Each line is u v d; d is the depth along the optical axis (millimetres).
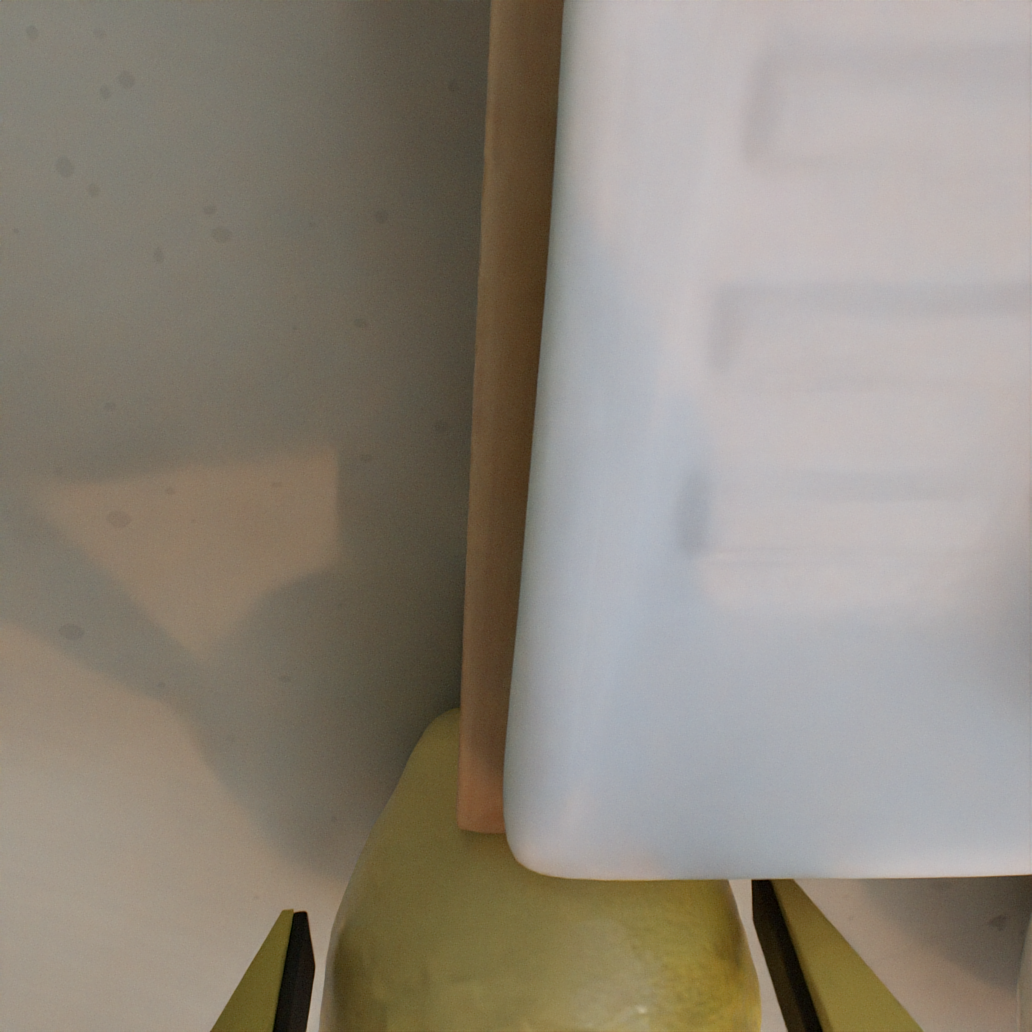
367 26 146
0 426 171
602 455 124
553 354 115
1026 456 160
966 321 145
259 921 232
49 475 176
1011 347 147
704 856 157
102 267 160
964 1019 267
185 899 227
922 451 158
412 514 185
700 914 173
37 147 151
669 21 106
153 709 202
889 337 145
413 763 185
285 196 157
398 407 175
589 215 107
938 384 151
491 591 146
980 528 162
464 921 166
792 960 165
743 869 158
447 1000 163
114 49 146
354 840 222
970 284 145
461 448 179
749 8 126
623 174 107
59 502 179
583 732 155
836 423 155
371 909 176
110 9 143
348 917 180
